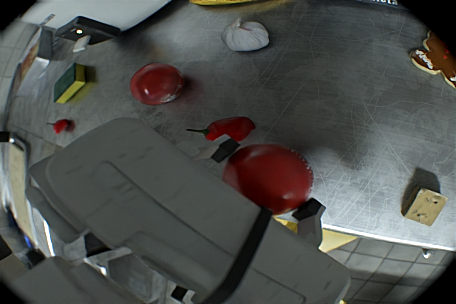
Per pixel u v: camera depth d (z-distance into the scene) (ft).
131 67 1.121
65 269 0.234
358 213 0.649
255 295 0.309
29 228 2.150
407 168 0.568
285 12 0.716
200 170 0.435
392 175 0.595
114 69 1.197
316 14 0.657
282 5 0.716
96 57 1.315
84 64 1.394
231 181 0.538
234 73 0.842
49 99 1.713
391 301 2.531
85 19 0.822
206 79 0.901
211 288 0.268
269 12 0.748
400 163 0.581
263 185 0.488
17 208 2.369
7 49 2.233
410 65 0.523
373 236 0.618
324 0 0.625
